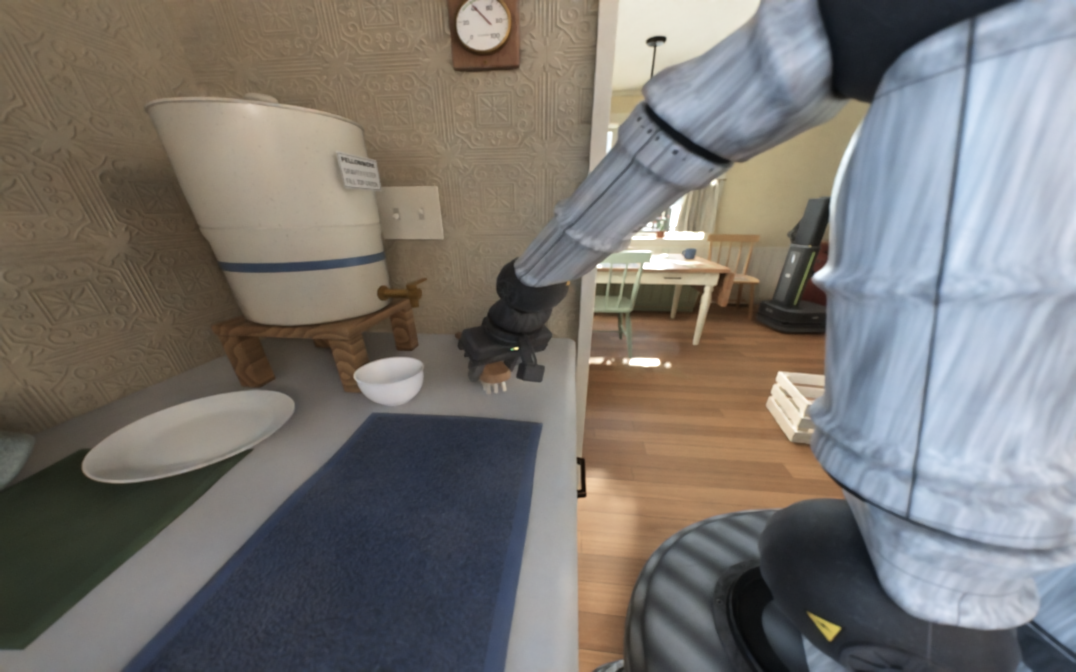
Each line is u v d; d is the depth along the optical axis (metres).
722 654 0.261
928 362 0.140
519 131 0.561
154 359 0.541
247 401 0.475
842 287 0.154
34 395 0.420
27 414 0.416
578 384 0.759
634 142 0.200
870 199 0.140
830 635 0.195
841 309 0.165
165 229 0.547
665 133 0.189
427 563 0.261
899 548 0.164
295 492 0.326
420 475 0.348
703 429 1.654
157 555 0.272
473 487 0.332
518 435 0.406
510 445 0.389
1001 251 0.119
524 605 0.236
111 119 0.478
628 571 1.008
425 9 0.503
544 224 0.624
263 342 0.710
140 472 0.346
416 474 0.349
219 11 0.531
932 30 0.113
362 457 0.372
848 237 0.153
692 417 1.749
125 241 0.499
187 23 0.543
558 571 0.259
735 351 2.552
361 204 0.465
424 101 0.557
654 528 1.144
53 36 0.422
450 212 0.632
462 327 0.741
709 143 0.181
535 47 0.510
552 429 0.425
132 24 0.495
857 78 0.138
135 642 0.217
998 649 0.171
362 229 0.472
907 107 0.123
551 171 0.583
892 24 0.117
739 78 0.156
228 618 0.226
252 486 0.340
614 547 1.080
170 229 0.554
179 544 0.281
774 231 3.462
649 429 1.656
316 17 0.522
